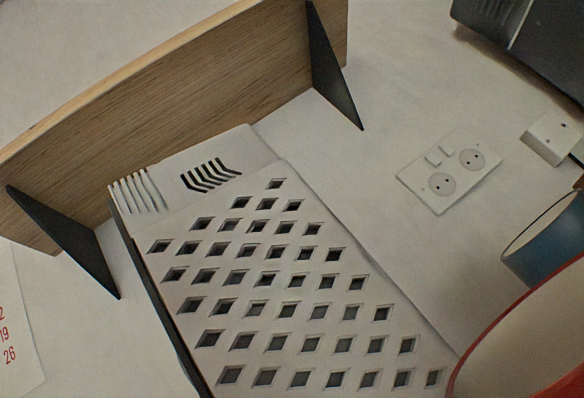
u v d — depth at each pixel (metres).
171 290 0.141
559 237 0.176
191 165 0.184
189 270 0.147
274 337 0.136
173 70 0.377
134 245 0.158
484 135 0.474
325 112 0.535
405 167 0.459
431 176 0.445
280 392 0.120
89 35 0.762
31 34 0.834
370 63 0.573
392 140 0.492
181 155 0.189
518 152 0.453
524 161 0.445
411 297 0.387
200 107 0.446
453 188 0.433
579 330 0.096
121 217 0.164
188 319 0.134
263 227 0.167
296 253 0.154
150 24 0.734
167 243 0.157
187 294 0.140
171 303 0.138
